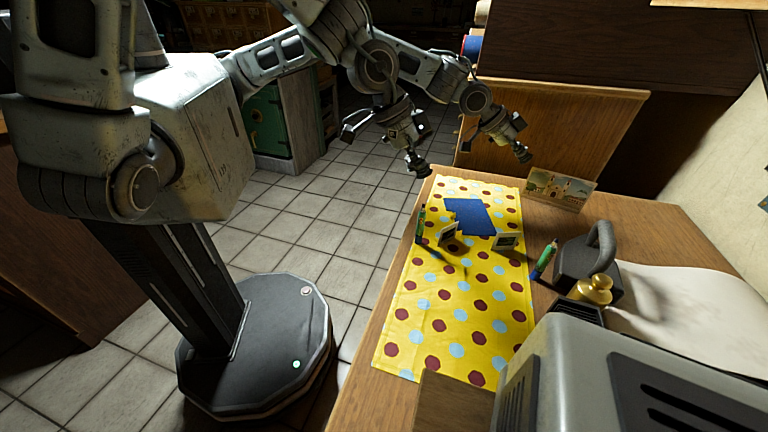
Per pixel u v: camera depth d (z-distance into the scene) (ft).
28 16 0.803
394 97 1.332
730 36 1.932
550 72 2.386
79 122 0.927
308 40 1.195
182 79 1.566
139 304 4.570
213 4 5.803
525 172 2.939
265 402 2.820
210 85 1.750
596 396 0.342
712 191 2.147
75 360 3.920
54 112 0.904
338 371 3.842
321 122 8.411
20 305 4.041
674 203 2.484
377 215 6.599
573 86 2.342
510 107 2.616
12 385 3.662
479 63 2.517
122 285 4.255
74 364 3.877
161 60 1.554
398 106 1.372
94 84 0.930
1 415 3.401
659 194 2.688
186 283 2.401
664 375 0.359
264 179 7.837
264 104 6.779
